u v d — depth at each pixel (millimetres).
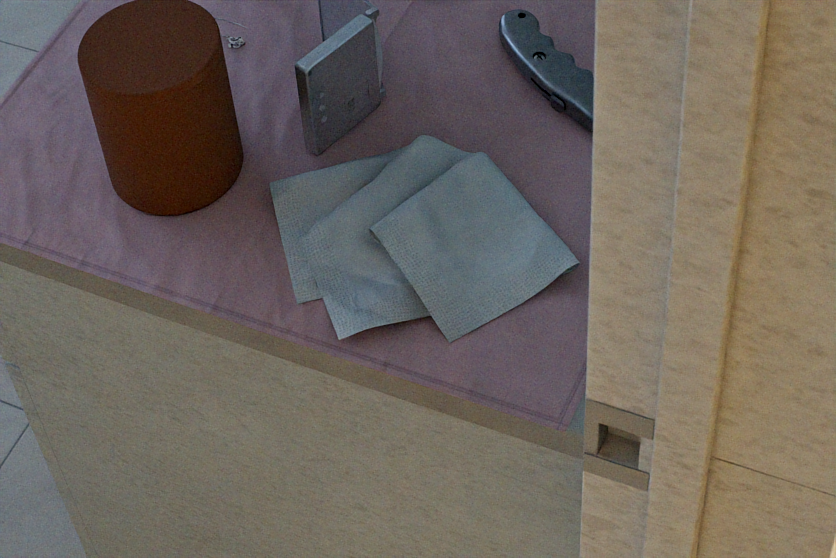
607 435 941
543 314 1128
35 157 1251
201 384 1255
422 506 1250
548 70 1245
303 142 1242
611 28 689
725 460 885
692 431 855
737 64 657
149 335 1234
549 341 1113
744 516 916
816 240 730
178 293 1158
